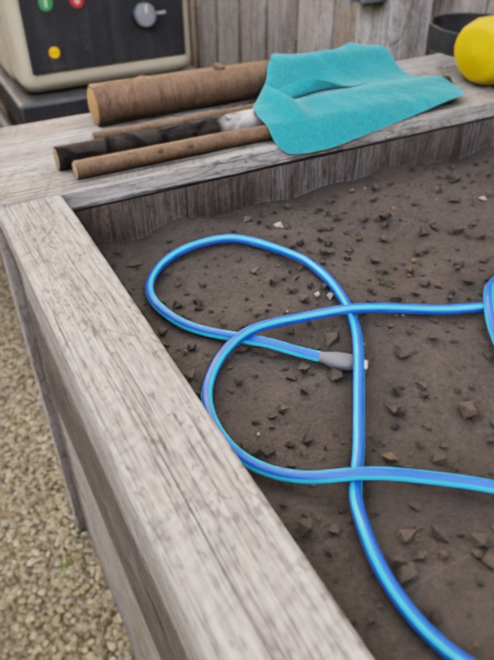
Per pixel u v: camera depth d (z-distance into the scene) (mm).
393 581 321
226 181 668
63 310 443
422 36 1099
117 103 705
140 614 689
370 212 681
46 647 984
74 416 683
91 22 1153
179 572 284
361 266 599
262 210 686
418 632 307
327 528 364
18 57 1145
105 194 612
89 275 478
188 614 269
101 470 594
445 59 926
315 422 443
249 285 576
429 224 659
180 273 603
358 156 731
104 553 913
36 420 1362
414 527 363
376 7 1069
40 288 465
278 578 281
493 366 476
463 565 342
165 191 642
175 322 526
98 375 389
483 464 416
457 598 328
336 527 357
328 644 258
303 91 750
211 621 266
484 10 1031
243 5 1705
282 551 292
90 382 384
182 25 1230
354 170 740
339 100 726
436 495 391
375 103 728
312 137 688
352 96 736
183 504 313
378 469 380
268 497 386
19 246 513
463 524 374
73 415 691
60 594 1053
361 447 405
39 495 1206
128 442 345
